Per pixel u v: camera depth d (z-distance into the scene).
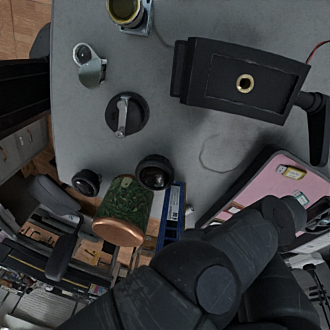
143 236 0.193
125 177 0.236
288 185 0.204
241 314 0.055
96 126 0.192
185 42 0.096
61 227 1.683
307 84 0.121
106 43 0.125
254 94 0.086
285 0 0.083
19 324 2.996
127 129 0.164
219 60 0.077
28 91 0.449
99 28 0.116
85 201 1.664
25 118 0.453
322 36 0.092
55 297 4.108
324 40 0.093
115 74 0.147
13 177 1.279
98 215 0.184
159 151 0.207
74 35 0.120
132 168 0.233
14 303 3.444
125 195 0.207
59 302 4.051
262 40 0.106
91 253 3.087
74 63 0.140
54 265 0.765
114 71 0.144
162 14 0.105
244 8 0.093
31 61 0.444
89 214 1.858
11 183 1.227
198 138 0.187
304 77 0.069
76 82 0.154
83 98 0.167
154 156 0.195
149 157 0.187
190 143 0.193
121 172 0.241
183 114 0.170
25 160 0.889
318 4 0.078
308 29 0.091
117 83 0.153
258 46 0.110
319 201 0.213
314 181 0.191
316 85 0.119
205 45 0.070
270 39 0.104
